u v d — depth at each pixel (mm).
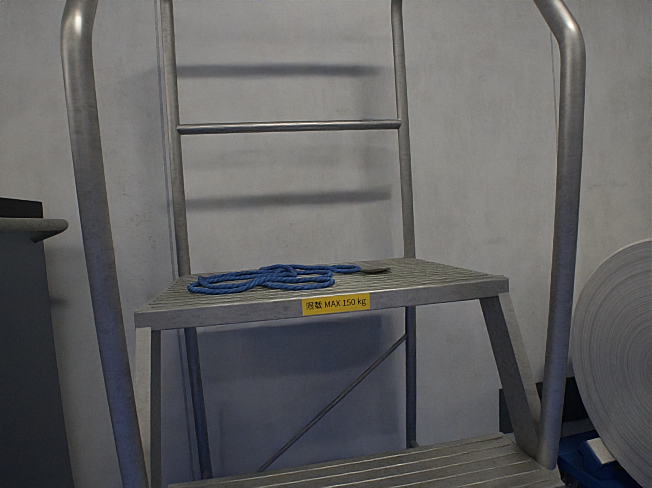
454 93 1220
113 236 1077
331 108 1160
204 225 1116
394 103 1190
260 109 1126
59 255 1056
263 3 1113
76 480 1088
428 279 692
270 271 894
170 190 1096
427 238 1228
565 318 530
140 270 1093
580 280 1328
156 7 1065
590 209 1321
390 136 1193
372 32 1169
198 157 1105
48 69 1028
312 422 1075
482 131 1242
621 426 986
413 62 1194
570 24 478
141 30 1062
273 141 1137
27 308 861
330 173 1168
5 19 1002
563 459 1130
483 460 599
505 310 658
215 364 1139
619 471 1299
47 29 1022
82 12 388
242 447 1163
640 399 932
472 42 1223
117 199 1074
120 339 439
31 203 897
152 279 1099
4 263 788
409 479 569
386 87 1184
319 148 1159
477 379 1280
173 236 1104
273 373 1168
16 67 1014
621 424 985
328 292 638
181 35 1081
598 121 1312
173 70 931
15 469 757
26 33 1013
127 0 1052
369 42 1169
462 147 1233
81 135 394
